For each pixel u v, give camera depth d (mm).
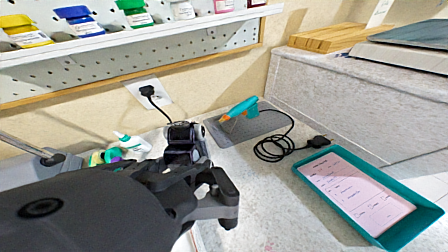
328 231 219
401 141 239
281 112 428
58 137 356
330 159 299
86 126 362
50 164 287
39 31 167
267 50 393
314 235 217
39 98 253
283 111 441
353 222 207
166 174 99
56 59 220
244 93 501
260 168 309
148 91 314
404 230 204
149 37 189
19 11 175
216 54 317
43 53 162
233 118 440
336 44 290
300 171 287
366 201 237
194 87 396
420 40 202
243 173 305
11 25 149
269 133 380
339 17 399
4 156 340
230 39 306
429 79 196
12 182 255
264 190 274
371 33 306
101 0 193
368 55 247
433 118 194
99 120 363
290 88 397
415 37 213
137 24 189
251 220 241
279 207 250
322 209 241
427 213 214
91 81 266
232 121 430
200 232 236
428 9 529
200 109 478
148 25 194
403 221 216
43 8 180
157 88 348
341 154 305
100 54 239
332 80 285
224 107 492
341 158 298
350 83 260
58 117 317
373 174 266
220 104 498
